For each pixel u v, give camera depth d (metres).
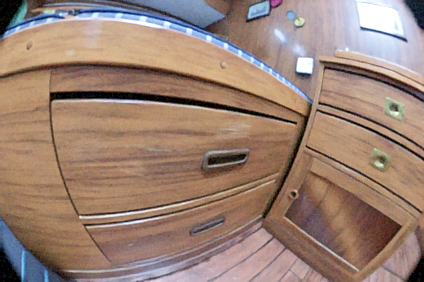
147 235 0.219
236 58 0.181
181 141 0.190
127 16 0.101
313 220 0.351
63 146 0.098
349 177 0.269
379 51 0.223
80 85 0.092
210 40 0.176
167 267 0.294
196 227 0.294
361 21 0.228
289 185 0.439
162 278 0.254
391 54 0.167
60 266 0.093
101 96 0.307
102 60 0.094
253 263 0.351
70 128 0.099
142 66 0.124
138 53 0.113
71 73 0.080
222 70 0.178
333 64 0.282
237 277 0.297
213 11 1.039
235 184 0.310
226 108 0.650
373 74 0.180
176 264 0.313
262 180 0.387
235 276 0.300
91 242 0.147
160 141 0.172
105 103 0.117
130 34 0.098
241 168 0.297
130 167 0.160
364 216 0.206
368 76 0.199
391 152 0.158
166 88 0.151
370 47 0.259
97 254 0.159
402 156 0.125
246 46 0.934
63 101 0.085
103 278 0.174
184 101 0.615
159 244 0.249
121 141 0.142
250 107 0.242
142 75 0.129
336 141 0.307
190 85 0.166
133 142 0.152
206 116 0.198
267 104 0.267
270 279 0.285
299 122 0.399
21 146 0.052
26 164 0.060
